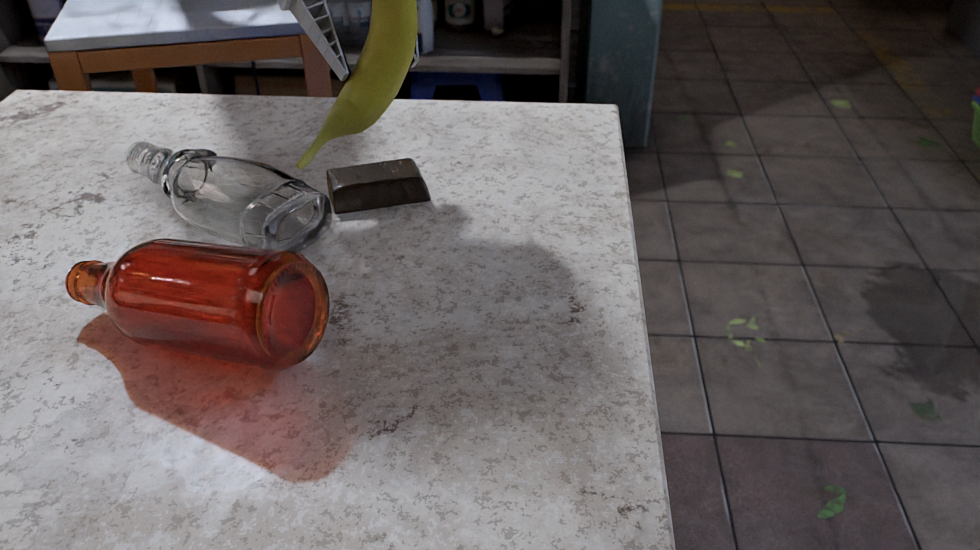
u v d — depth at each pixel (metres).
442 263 0.640
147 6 1.054
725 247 2.168
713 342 1.855
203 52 1.004
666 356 1.817
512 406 0.513
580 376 0.535
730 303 1.972
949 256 2.135
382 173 0.706
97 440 0.491
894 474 1.546
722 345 1.847
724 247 2.168
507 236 0.671
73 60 0.976
